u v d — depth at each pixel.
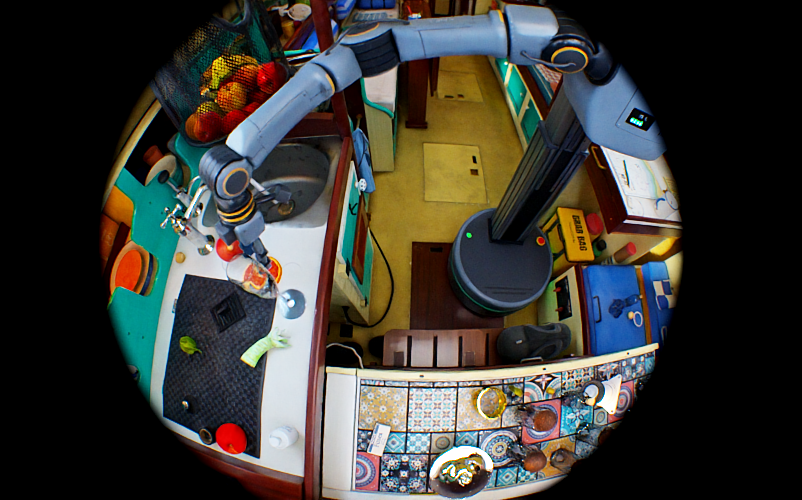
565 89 0.485
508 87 2.022
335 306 1.036
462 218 1.640
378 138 1.529
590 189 1.167
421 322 1.397
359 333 1.383
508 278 1.209
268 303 0.564
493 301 1.170
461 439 0.466
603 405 0.423
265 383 0.494
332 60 0.355
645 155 0.409
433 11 2.825
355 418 0.511
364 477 0.435
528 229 1.163
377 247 1.581
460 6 2.574
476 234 1.307
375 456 0.457
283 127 0.367
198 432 0.415
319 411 0.468
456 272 1.277
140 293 0.522
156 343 0.519
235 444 0.384
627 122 0.356
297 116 0.376
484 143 1.897
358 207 0.907
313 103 0.385
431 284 1.480
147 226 0.516
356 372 0.534
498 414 0.462
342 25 1.832
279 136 0.371
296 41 1.063
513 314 1.388
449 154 1.853
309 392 0.459
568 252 1.187
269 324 0.545
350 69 0.377
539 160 0.762
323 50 0.486
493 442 0.457
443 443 0.465
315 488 0.384
